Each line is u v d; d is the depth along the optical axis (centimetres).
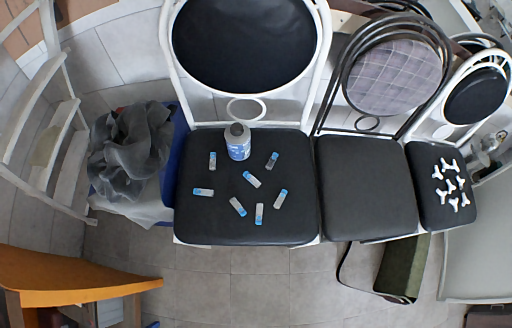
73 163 66.0
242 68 45.9
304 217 56.2
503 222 51.8
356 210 58.1
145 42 49.8
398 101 51.2
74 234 85.0
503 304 43.4
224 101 79.4
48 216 65.8
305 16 32.5
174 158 63.6
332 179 62.0
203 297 87.4
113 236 96.2
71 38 38.7
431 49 32.3
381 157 65.9
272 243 54.0
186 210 55.9
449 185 59.9
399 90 46.6
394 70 40.4
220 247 98.2
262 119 90.8
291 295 89.3
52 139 45.6
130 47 50.2
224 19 32.6
